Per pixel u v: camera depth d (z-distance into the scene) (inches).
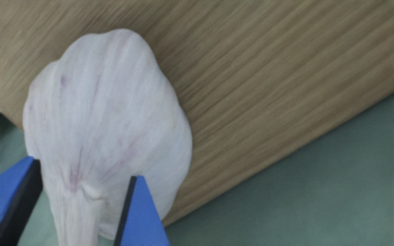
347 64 5.29
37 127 4.28
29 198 4.04
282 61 5.31
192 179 6.77
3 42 5.32
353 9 4.82
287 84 5.52
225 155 6.39
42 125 4.26
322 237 5.28
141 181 4.18
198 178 6.75
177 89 5.65
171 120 4.41
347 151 5.72
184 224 7.44
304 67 5.35
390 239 4.61
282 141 6.16
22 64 5.52
